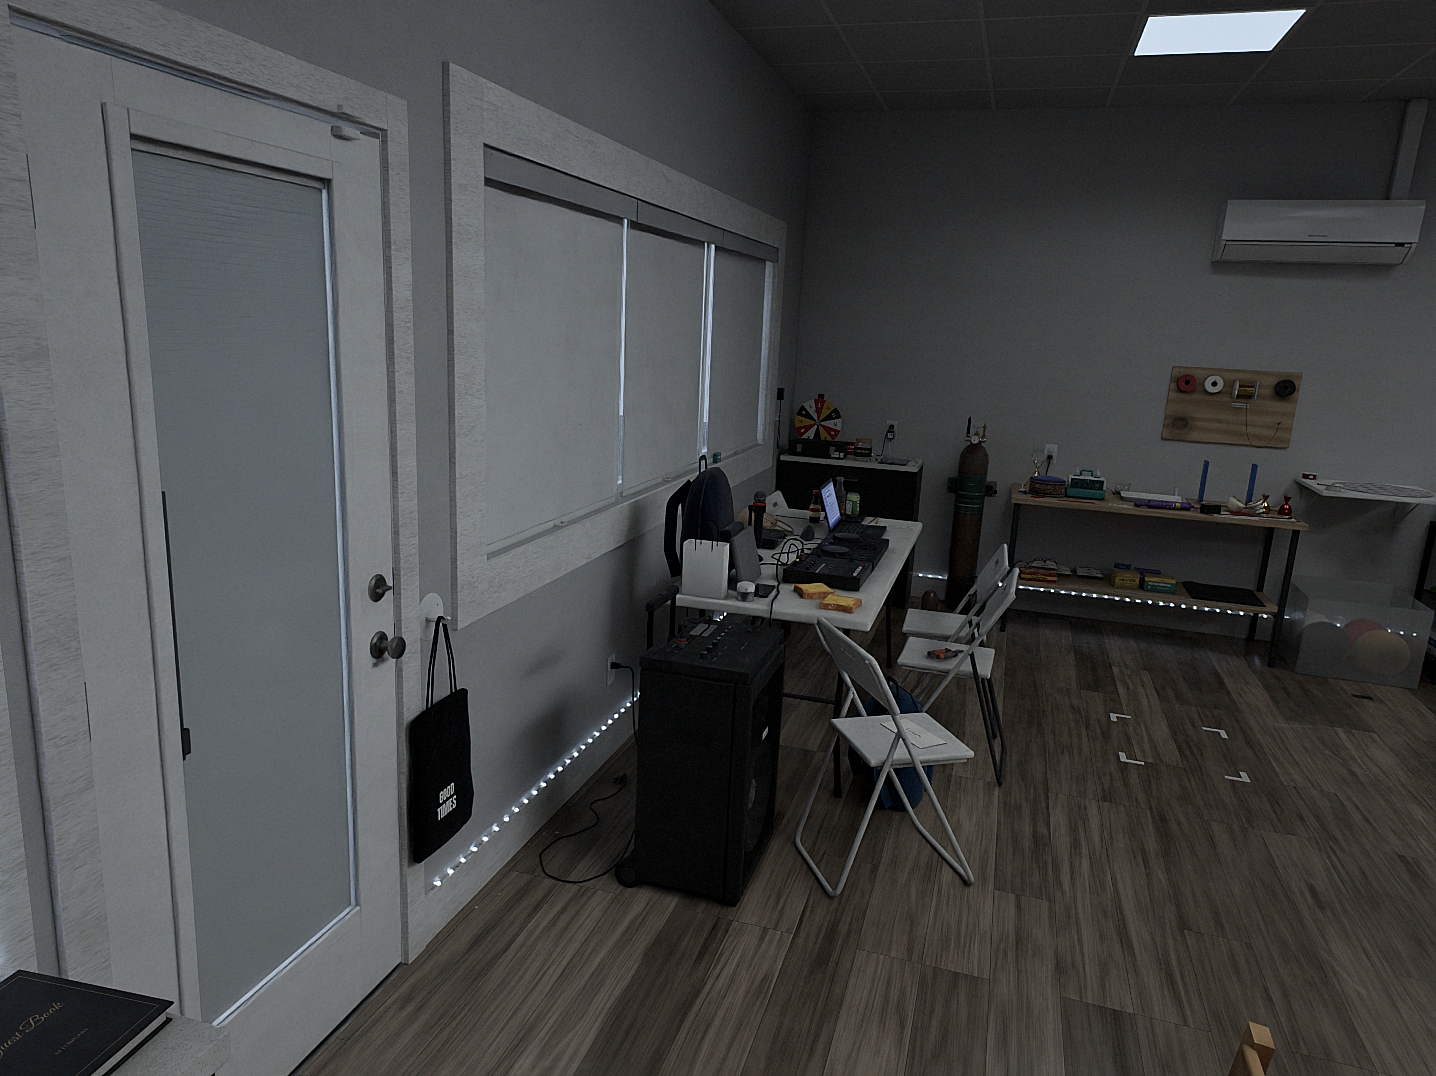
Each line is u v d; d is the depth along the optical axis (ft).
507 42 8.387
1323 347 17.726
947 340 19.572
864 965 8.714
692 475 14.484
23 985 3.660
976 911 9.612
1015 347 19.227
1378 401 17.653
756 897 9.645
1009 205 18.744
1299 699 15.891
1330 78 15.467
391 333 7.227
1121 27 13.348
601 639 11.910
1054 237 18.630
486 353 8.831
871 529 15.162
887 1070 7.513
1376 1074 7.793
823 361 20.376
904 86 17.078
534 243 9.464
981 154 18.708
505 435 9.309
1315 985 8.813
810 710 14.358
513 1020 7.832
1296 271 17.609
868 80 16.784
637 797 9.452
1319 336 17.710
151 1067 3.392
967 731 13.903
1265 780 12.868
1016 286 18.998
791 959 8.741
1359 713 15.426
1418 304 17.191
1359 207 16.552
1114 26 13.318
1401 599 18.187
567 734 11.247
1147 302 18.395
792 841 10.714
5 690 4.714
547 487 10.276
